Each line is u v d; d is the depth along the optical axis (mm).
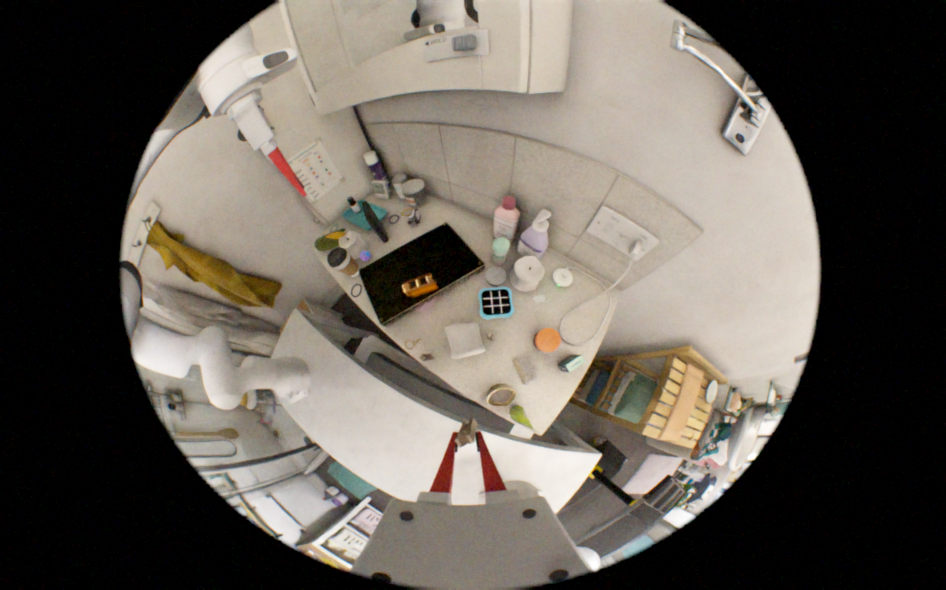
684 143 109
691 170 128
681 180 154
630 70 79
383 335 1240
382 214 631
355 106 413
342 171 553
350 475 615
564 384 345
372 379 450
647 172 194
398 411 403
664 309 364
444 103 302
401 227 595
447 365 389
